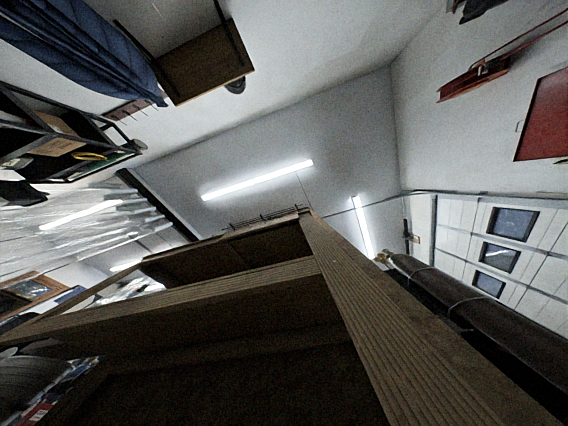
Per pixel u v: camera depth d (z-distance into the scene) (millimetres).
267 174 2364
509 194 1317
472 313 534
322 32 1053
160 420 425
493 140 1250
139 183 2289
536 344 409
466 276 2094
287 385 413
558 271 1237
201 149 2165
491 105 1169
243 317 485
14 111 796
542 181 1117
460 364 353
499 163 1282
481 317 511
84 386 604
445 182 1780
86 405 516
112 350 616
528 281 1459
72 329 394
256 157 2230
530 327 441
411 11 1113
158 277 967
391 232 2995
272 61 1161
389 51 1483
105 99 1035
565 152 955
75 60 722
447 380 116
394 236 3050
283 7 830
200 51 864
